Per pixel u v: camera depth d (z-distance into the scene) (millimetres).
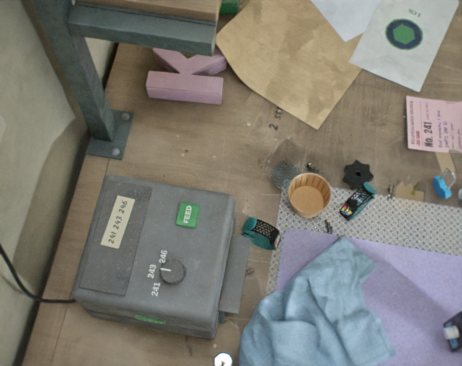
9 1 767
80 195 1077
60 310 999
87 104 998
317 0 1237
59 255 1035
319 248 1034
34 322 1040
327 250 1018
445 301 1000
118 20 805
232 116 1138
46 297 1008
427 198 1075
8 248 885
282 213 1064
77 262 1030
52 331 986
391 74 1171
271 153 1109
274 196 1076
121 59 1187
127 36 809
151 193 911
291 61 1182
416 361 963
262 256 1034
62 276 1021
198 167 1098
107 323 991
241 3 1238
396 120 1135
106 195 905
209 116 1138
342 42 1199
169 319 868
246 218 1061
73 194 1131
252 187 1083
